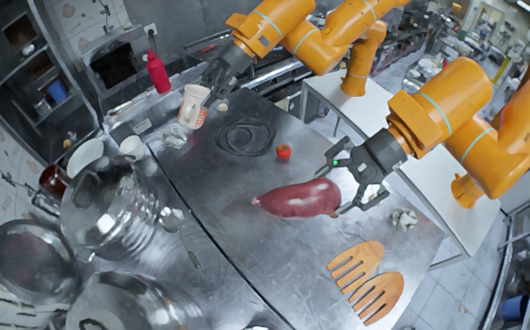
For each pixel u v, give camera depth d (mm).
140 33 878
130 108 768
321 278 555
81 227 418
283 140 837
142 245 576
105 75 1082
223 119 911
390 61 2912
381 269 560
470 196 646
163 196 696
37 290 326
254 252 597
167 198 692
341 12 410
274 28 379
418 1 3678
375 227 636
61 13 611
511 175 204
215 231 631
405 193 1738
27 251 370
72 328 254
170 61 1077
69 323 260
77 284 492
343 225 642
